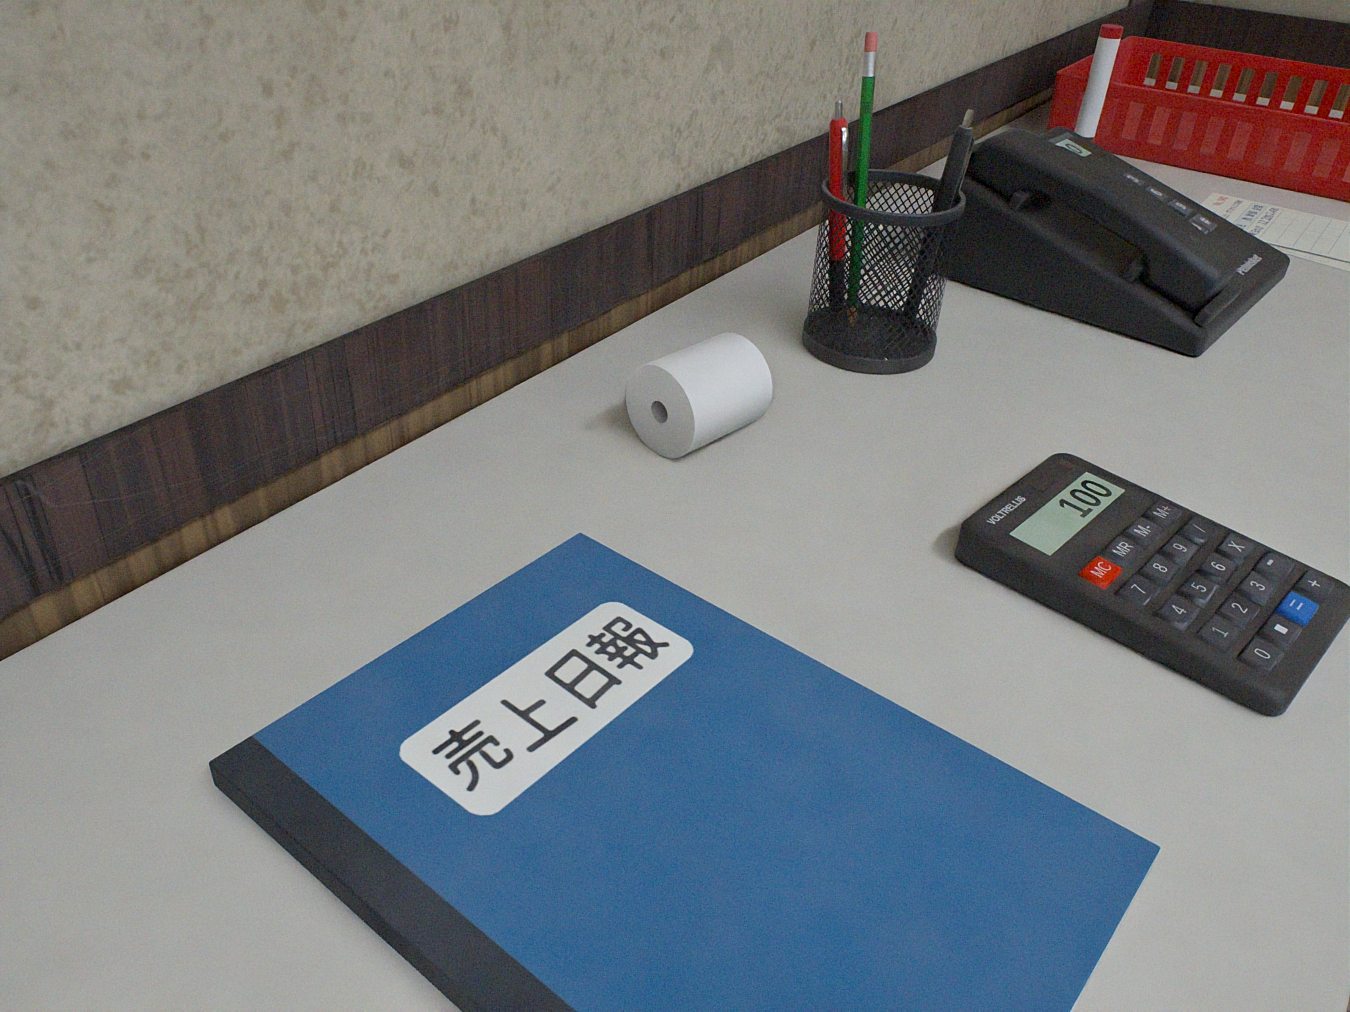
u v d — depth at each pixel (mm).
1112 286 695
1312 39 1346
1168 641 435
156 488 443
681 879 333
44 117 361
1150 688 431
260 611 446
